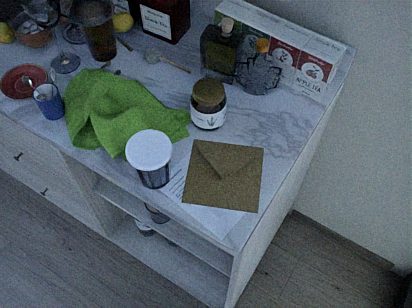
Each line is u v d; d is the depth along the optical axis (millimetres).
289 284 1630
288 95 986
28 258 1692
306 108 965
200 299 1477
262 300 1598
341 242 1686
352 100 1101
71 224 1770
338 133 1228
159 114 927
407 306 1469
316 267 1665
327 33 988
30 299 1606
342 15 930
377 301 1593
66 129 938
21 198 1837
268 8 1031
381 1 855
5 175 1899
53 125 944
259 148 904
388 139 1133
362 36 941
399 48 911
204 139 921
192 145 911
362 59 987
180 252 1569
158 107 954
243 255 884
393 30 888
